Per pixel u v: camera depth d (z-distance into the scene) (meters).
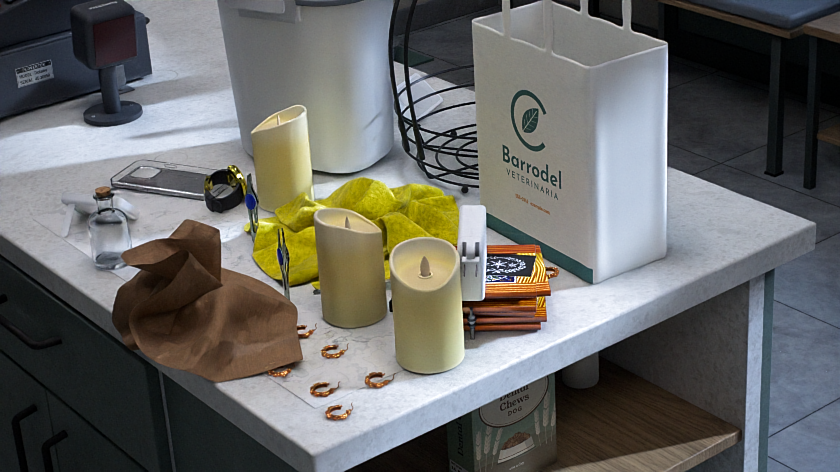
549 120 1.932
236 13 2.229
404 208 2.146
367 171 2.297
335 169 2.273
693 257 2.005
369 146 2.270
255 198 2.075
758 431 2.169
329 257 1.857
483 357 1.816
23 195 2.289
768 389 2.158
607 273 1.960
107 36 2.448
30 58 2.547
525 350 1.825
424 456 2.137
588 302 1.917
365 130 2.255
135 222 2.185
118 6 2.455
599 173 1.898
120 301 1.903
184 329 1.872
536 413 2.055
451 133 2.383
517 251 1.918
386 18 2.228
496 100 2.012
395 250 1.781
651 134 1.927
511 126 2.001
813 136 4.292
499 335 1.858
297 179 2.171
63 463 2.255
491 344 1.841
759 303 2.084
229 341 1.835
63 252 2.117
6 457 2.448
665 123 1.932
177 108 2.560
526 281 1.854
